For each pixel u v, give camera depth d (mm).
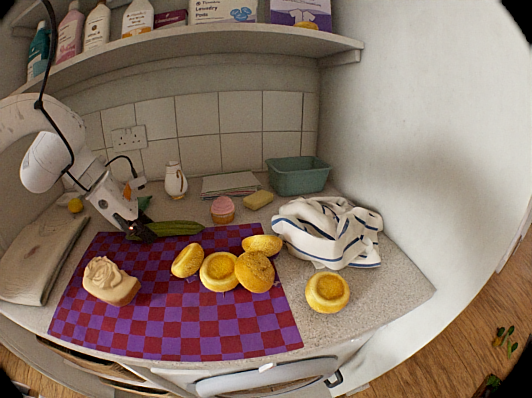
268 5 436
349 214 423
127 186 349
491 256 156
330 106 649
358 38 411
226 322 262
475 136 184
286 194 609
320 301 256
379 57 364
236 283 304
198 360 202
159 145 683
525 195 96
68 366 340
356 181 562
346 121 571
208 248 413
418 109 300
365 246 382
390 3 250
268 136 743
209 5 356
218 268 319
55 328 172
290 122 732
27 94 106
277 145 765
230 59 585
